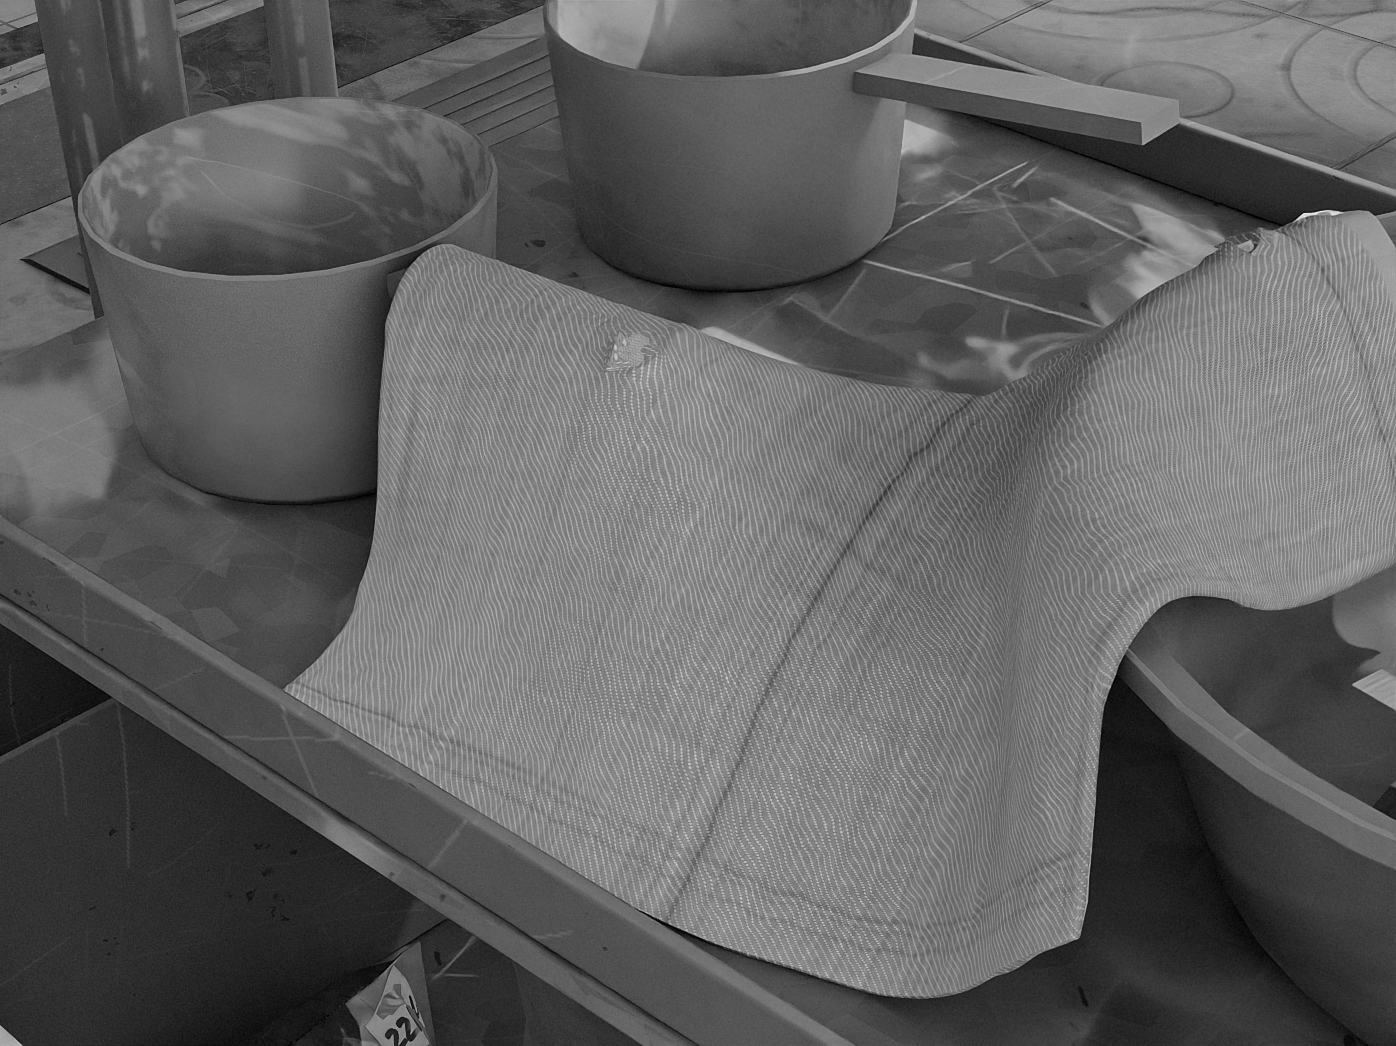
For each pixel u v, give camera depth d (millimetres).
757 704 803
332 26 2756
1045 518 745
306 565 945
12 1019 1184
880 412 874
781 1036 720
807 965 771
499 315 887
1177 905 790
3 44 2746
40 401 1039
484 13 2770
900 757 797
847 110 1057
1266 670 865
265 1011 1291
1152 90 2577
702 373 851
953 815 780
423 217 1037
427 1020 1278
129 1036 1236
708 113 1042
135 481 992
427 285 909
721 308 1080
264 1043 1217
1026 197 1148
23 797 1147
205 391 949
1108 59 2636
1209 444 800
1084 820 686
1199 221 1126
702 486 834
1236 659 851
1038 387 883
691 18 1158
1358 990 716
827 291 1089
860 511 848
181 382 952
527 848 775
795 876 788
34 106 2626
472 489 879
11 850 1152
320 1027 1222
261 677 845
